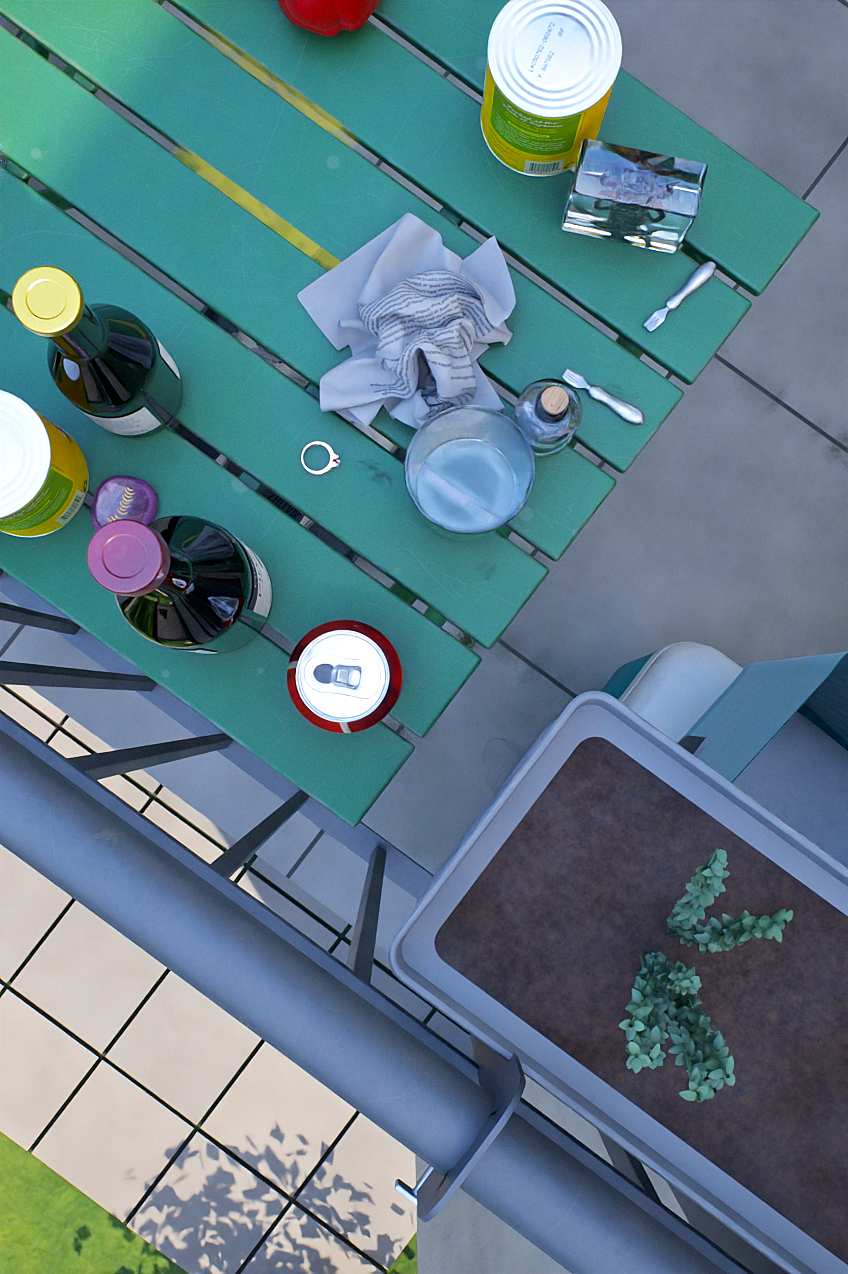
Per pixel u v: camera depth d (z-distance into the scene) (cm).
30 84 98.0
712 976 74.3
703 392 169.5
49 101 98.0
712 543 168.8
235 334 164.3
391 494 97.0
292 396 97.3
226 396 97.3
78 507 96.7
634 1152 71.9
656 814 74.7
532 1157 67.8
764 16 171.3
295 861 167.2
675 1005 68.9
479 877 74.5
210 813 167.5
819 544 168.8
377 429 97.3
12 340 97.5
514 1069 69.8
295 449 97.2
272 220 97.7
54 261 97.7
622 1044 74.2
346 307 97.2
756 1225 73.5
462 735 167.8
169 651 96.8
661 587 168.6
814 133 170.7
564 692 168.1
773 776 133.8
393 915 167.0
